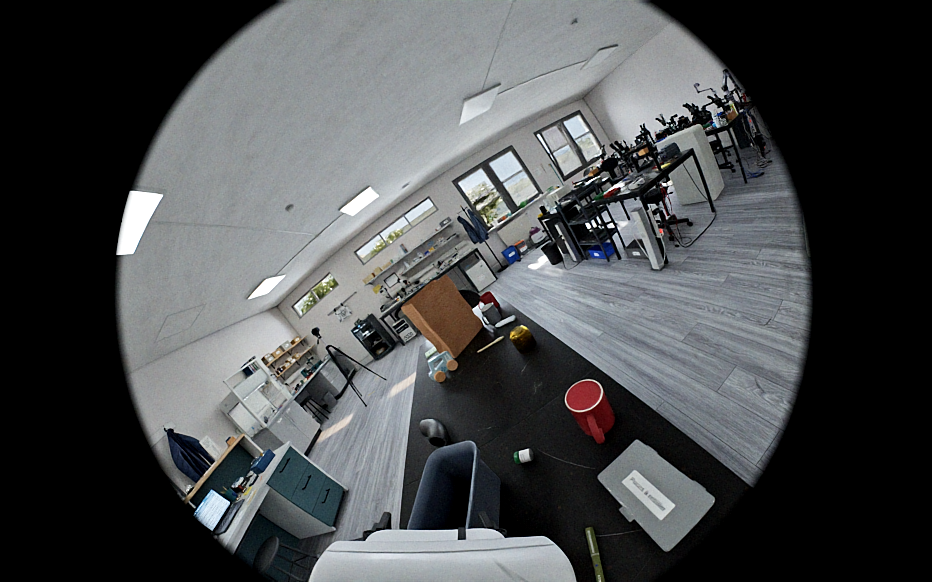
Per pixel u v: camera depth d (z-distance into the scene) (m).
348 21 0.731
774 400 0.467
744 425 0.519
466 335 1.182
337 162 2.041
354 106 1.462
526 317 1.041
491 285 4.675
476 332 1.222
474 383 0.846
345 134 1.722
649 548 0.173
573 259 3.104
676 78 2.525
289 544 1.131
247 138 1.001
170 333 1.752
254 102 0.822
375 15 0.780
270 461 1.317
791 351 0.505
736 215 1.396
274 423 2.559
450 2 0.902
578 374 0.576
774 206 1.046
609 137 5.111
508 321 1.095
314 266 4.686
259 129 1.018
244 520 0.762
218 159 0.938
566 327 1.994
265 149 1.205
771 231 0.967
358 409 3.250
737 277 1.034
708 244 1.465
